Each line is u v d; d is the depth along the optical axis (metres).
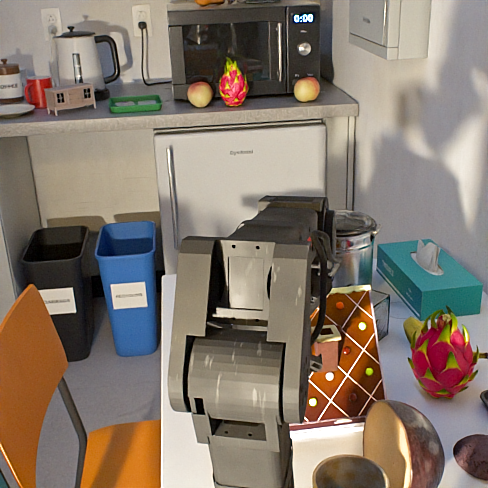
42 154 2.786
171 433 0.981
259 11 2.220
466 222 1.455
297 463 0.913
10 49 2.621
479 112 1.354
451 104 1.487
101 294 3.045
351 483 0.796
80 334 2.522
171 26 2.210
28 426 1.147
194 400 0.447
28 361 1.230
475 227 1.412
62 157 2.799
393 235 1.965
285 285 0.438
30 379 1.218
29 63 2.647
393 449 0.810
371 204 2.167
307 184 2.287
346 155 2.304
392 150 1.915
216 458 0.489
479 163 1.371
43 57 2.644
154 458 1.394
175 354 0.447
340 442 0.949
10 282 2.355
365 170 2.207
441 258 1.350
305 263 0.438
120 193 2.882
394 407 0.815
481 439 0.903
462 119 1.436
